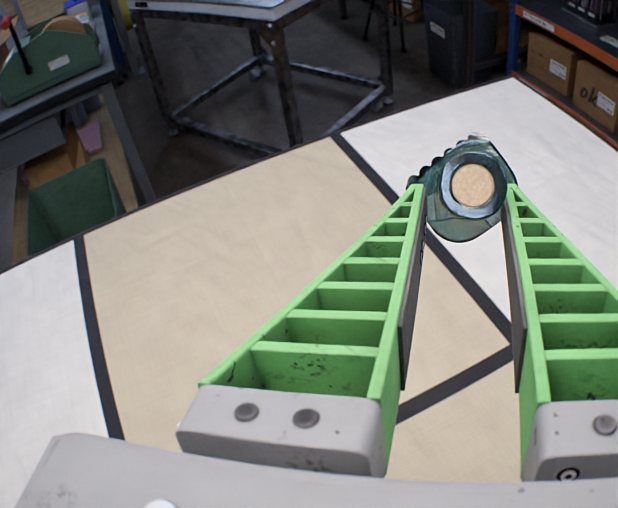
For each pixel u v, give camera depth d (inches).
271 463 3.44
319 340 4.66
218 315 26.67
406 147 34.42
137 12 81.35
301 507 2.71
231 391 3.77
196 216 32.11
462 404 21.80
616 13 80.36
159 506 2.73
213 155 96.23
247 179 33.98
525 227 5.69
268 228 30.60
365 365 4.05
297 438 3.32
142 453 3.16
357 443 3.23
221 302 27.24
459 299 25.62
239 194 33.04
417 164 33.08
